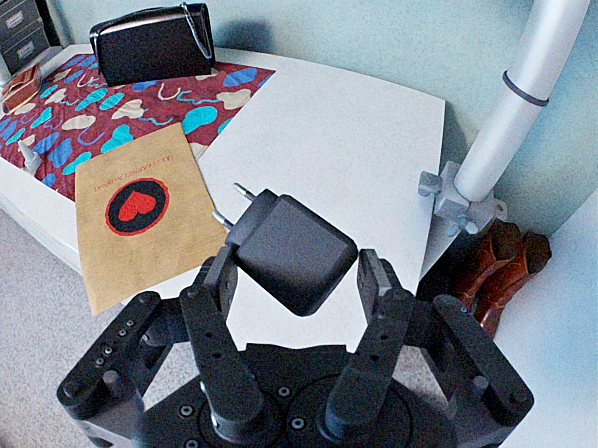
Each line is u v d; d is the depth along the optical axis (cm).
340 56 56.8
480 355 8.0
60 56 67.5
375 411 5.9
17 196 36.7
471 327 9.2
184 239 33.0
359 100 47.9
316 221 13.9
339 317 28.7
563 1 12.1
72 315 81.6
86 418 6.2
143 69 49.5
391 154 40.9
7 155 42.5
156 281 30.2
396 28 47.3
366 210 35.6
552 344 49.8
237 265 14.6
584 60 32.0
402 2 42.7
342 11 48.6
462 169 31.3
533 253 69.8
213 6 56.1
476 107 52.2
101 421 6.3
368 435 6.0
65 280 88.2
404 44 49.2
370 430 6.1
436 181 35.0
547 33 15.0
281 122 44.2
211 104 46.8
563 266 56.1
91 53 64.4
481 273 71.4
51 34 76.8
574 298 47.8
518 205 64.7
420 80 53.7
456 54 45.9
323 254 13.4
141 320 9.6
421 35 46.2
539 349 54.1
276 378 7.8
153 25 42.1
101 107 48.1
